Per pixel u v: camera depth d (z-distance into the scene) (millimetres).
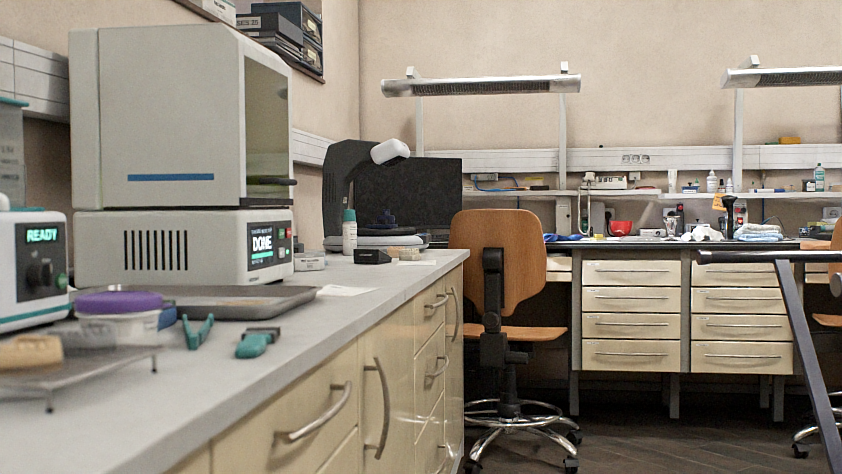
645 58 3888
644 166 3851
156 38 1402
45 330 1019
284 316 1134
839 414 3243
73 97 1427
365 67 4090
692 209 3884
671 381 3589
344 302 1296
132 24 1819
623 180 3747
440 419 2211
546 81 3524
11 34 1403
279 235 1572
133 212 1423
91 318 809
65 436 542
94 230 1431
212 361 804
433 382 2069
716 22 3834
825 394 1565
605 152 3875
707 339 3299
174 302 1060
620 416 3718
